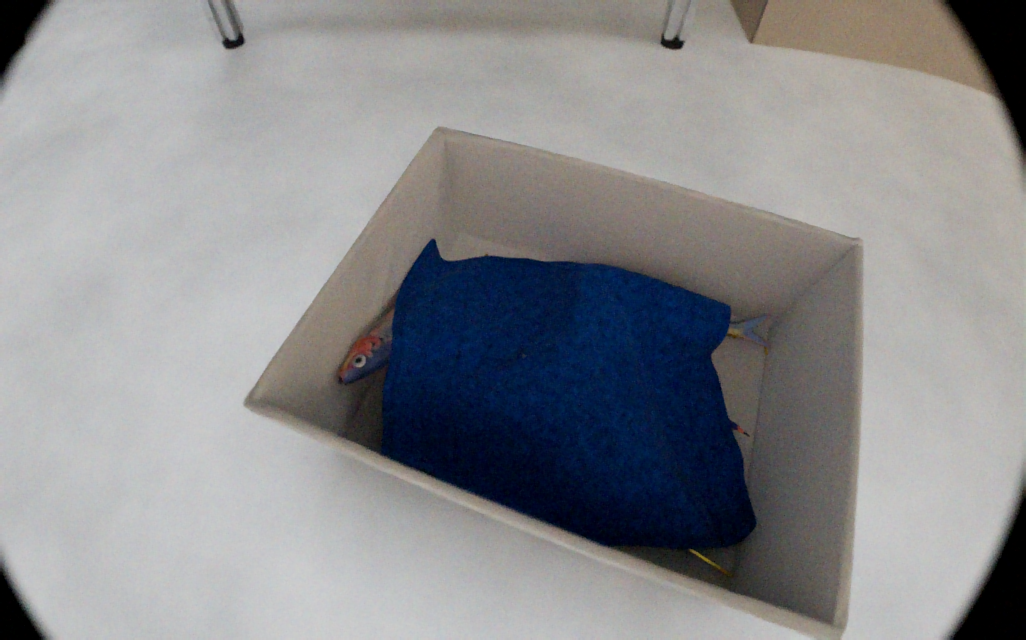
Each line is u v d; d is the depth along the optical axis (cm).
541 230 58.1
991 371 53.4
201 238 65.4
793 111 79.2
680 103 79.7
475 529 46.0
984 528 43.6
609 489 43.1
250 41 92.9
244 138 76.4
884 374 53.6
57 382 54.0
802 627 28.1
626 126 76.4
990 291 59.8
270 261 63.0
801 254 47.0
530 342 50.2
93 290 61.1
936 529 44.2
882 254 63.0
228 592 42.8
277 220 66.8
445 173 56.1
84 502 46.7
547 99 80.1
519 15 95.3
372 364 45.0
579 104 79.4
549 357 46.4
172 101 83.1
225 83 85.2
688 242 51.5
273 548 45.0
